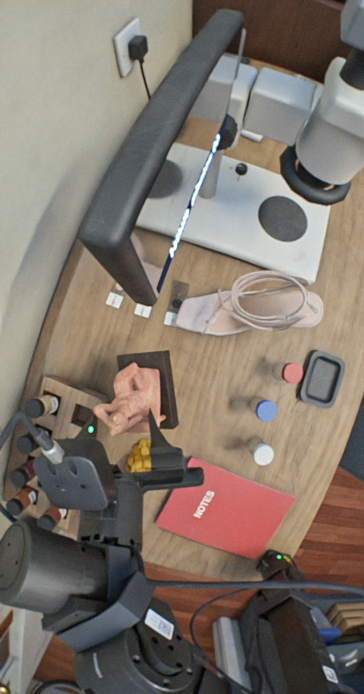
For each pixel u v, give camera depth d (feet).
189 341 1.537
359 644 2.322
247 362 1.532
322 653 0.625
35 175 0.990
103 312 1.543
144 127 0.282
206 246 1.494
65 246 1.507
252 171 1.471
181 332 1.539
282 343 1.536
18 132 0.767
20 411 0.450
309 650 0.640
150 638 0.375
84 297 1.547
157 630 0.405
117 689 0.284
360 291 1.549
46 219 1.218
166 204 0.390
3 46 0.458
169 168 0.329
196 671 0.374
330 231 1.564
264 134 0.817
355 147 0.660
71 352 1.534
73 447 0.572
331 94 0.521
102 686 0.291
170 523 1.457
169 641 0.392
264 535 1.452
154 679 0.295
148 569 3.821
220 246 1.460
